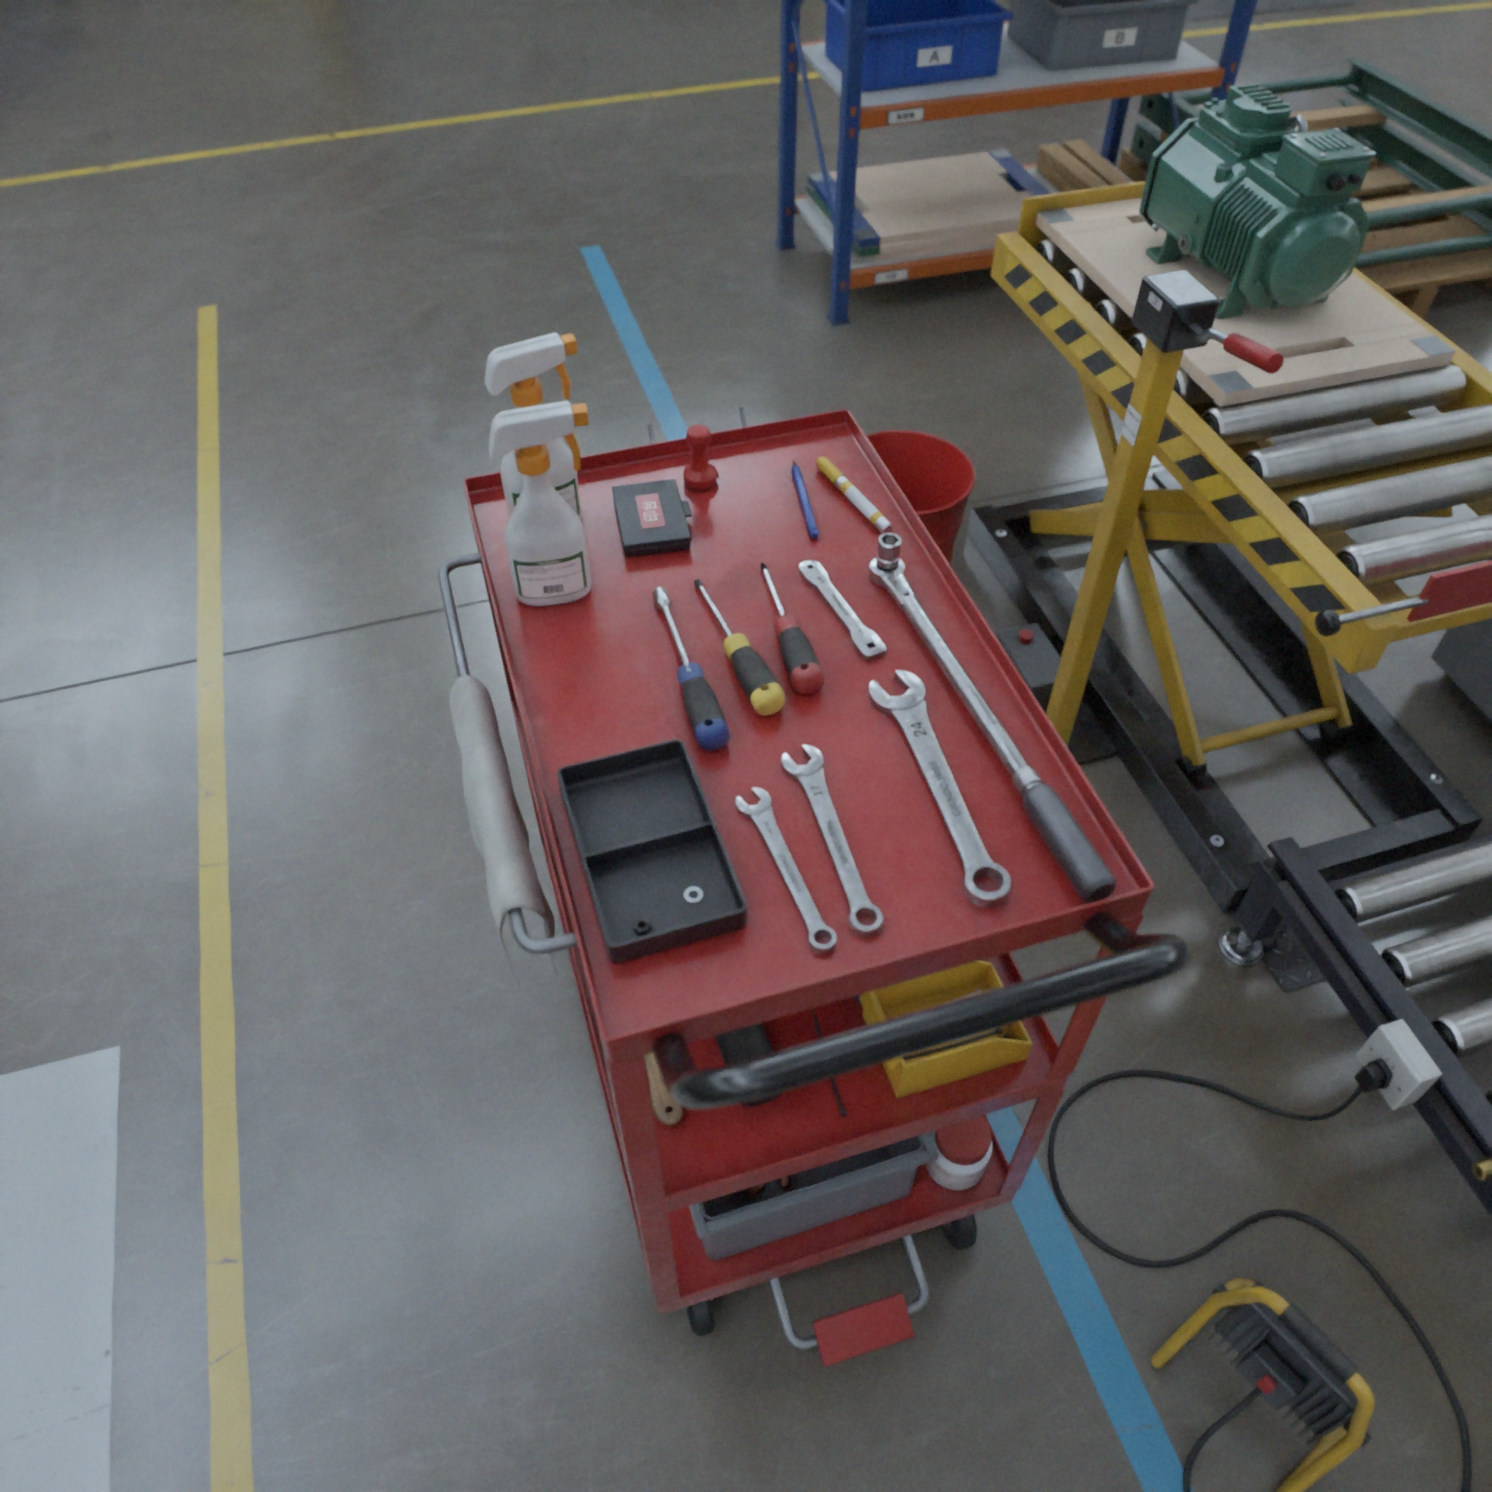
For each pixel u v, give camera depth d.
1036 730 1.158
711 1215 1.520
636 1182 1.140
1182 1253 1.651
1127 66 3.077
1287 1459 1.481
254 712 2.337
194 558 2.646
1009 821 1.086
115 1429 1.507
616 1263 1.648
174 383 3.117
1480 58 4.667
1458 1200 1.694
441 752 2.266
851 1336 1.468
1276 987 1.926
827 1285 1.627
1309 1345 1.327
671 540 1.322
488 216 3.734
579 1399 1.534
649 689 1.197
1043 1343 1.576
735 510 1.385
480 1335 1.586
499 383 1.212
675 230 3.662
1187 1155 1.744
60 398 3.077
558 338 1.212
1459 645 2.288
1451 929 1.691
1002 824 1.084
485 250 3.585
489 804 1.097
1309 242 1.765
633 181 3.893
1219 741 2.171
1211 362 1.825
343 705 2.348
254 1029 1.885
